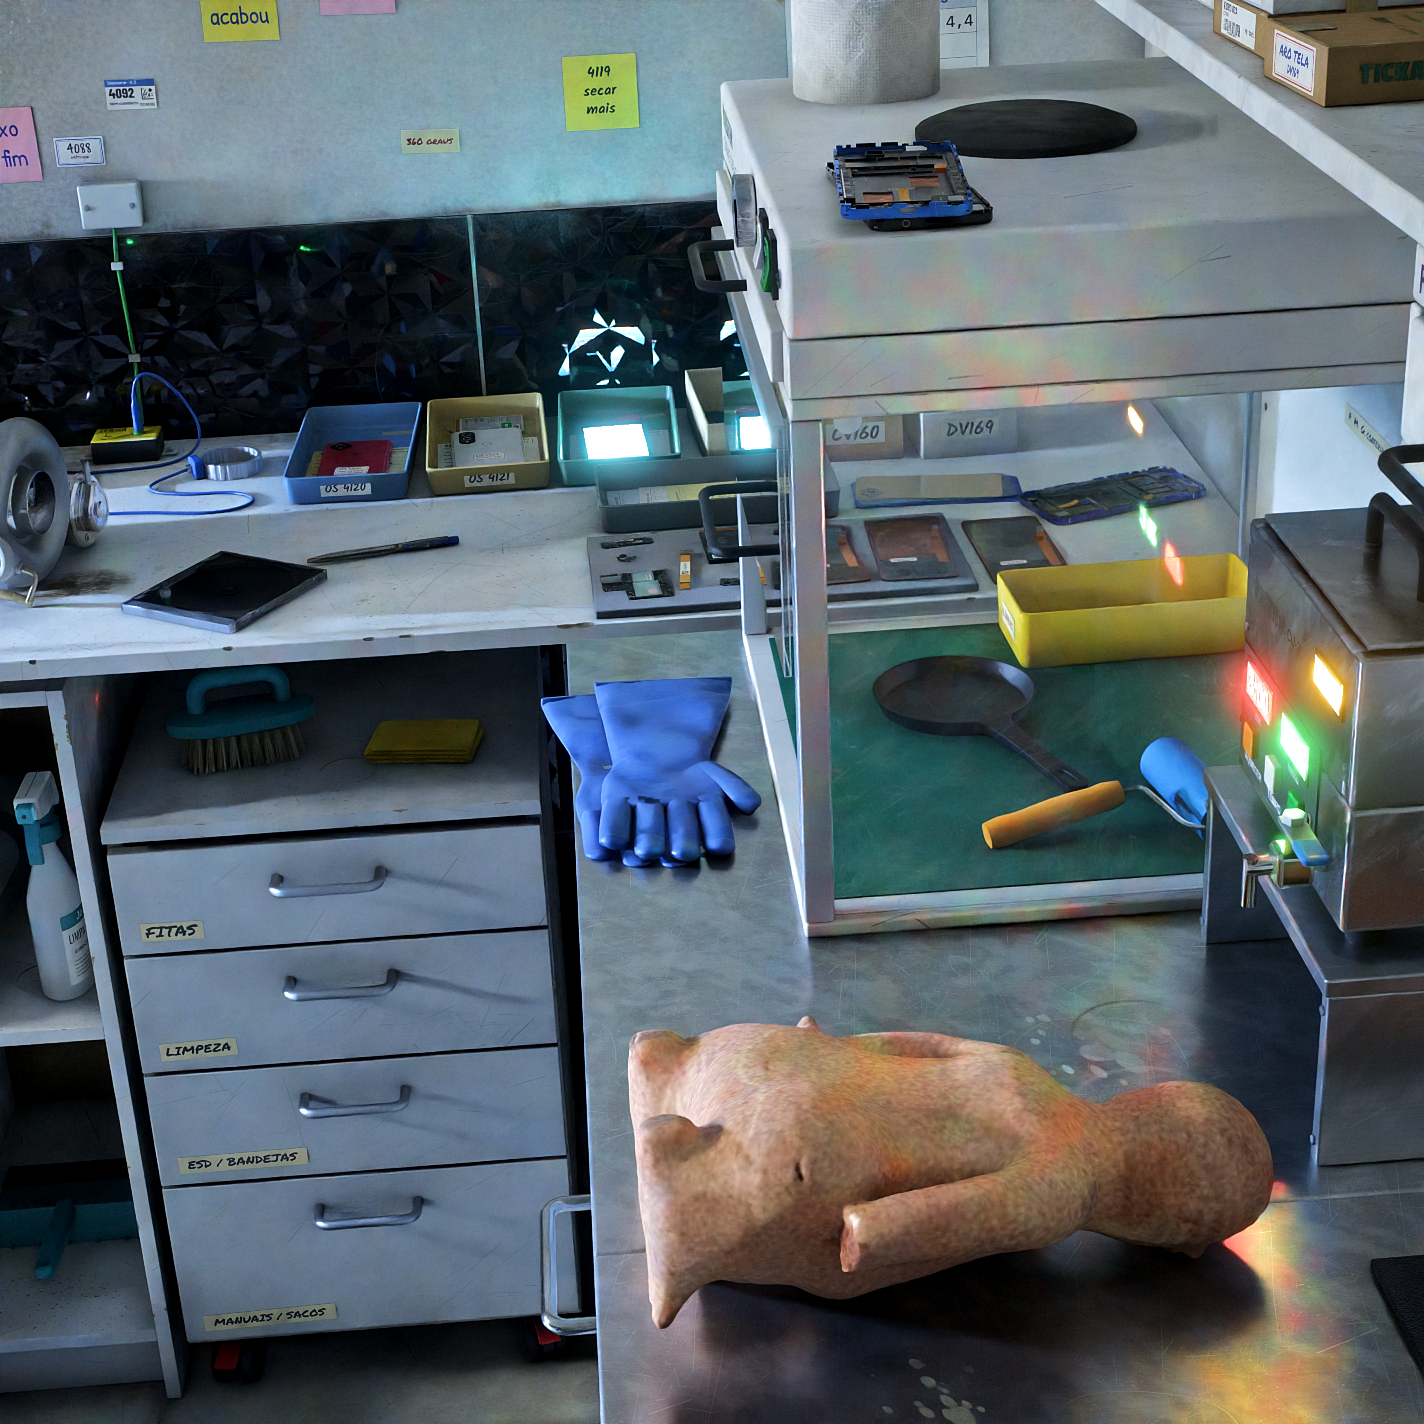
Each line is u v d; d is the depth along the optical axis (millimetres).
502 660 2548
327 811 2252
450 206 2595
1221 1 1428
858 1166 1208
